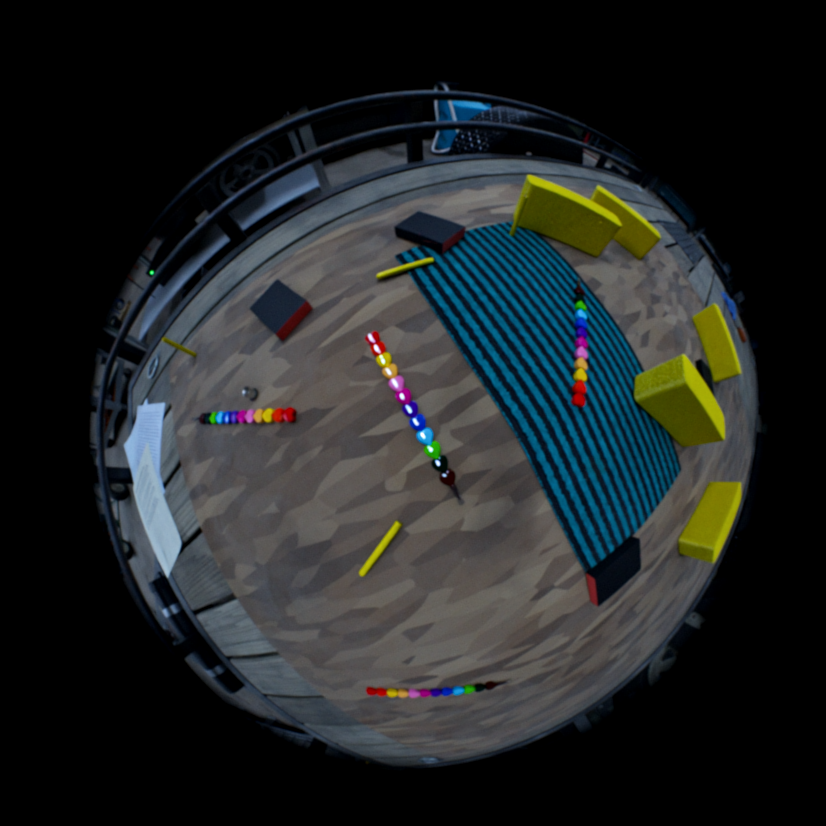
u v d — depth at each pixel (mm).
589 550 242
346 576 244
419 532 252
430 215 293
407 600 240
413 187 354
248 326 290
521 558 247
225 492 255
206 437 266
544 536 250
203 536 255
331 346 282
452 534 252
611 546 241
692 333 300
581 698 188
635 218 233
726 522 143
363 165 1011
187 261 638
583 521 248
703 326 274
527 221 294
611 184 438
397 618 236
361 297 292
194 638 192
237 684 205
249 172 662
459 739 179
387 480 260
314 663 218
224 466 260
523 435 263
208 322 295
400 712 201
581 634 224
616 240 325
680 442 255
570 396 269
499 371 273
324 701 209
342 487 259
